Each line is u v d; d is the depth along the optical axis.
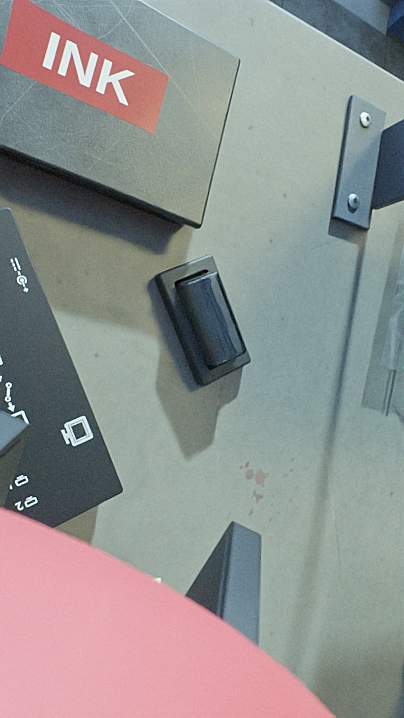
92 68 0.142
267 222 0.191
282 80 0.192
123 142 0.147
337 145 0.206
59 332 0.131
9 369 0.126
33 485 0.129
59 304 0.156
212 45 0.159
